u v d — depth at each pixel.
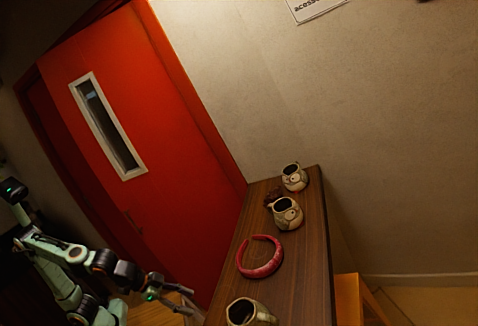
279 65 0.873
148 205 1.113
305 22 0.776
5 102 1.701
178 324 0.539
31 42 1.380
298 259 0.515
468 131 0.543
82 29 1.174
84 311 0.418
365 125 0.750
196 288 1.126
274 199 0.761
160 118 1.104
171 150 1.107
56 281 0.414
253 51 0.908
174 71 1.024
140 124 1.105
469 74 0.515
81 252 0.348
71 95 1.102
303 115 0.876
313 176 0.837
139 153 1.107
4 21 1.476
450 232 0.621
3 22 1.484
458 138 0.567
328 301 0.360
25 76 1.461
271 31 0.852
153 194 1.112
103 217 1.588
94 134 1.100
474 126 0.529
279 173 0.969
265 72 0.908
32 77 1.446
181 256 1.120
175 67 1.019
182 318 0.559
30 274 1.247
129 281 0.334
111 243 1.577
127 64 1.099
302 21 0.777
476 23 0.474
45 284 1.259
